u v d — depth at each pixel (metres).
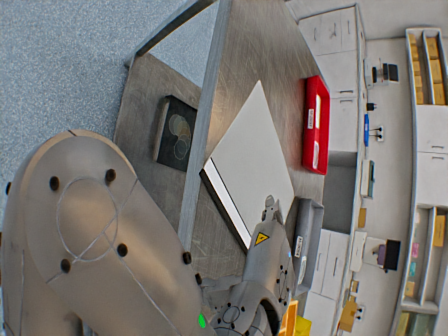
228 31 0.386
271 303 0.172
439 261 1.377
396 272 1.735
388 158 2.037
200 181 0.350
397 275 1.719
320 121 0.784
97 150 0.086
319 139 0.779
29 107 0.680
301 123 0.654
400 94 2.012
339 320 1.680
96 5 0.886
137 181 0.101
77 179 0.073
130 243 0.086
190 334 0.103
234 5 0.396
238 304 0.165
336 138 1.967
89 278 0.070
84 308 0.069
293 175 0.620
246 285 0.184
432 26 1.579
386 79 1.950
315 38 2.315
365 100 2.133
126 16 1.026
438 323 1.189
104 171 0.084
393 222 1.877
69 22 0.789
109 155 0.090
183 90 1.130
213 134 0.368
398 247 1.661
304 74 0.669
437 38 1.540
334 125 2.003
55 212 0.065
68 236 0.067
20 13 0.567
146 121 0.974
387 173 2.021
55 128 0.791
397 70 1.860
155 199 1.026
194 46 1.409
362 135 1.884
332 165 2.482
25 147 0.674
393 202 1.917
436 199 1.361
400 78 2.026
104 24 0.936
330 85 2.099
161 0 1.185
